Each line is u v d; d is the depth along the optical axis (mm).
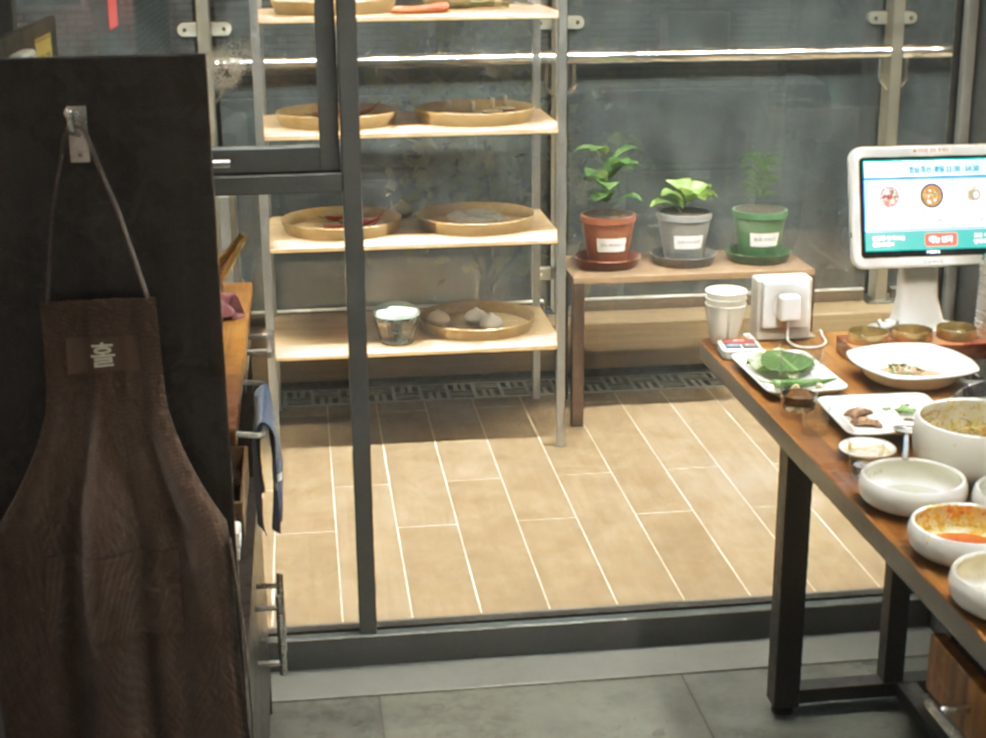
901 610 2776
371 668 2994
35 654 1865
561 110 3962
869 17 4829
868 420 2180
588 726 2780
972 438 1909
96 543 1808
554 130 3977
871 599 3122
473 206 4405
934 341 2534
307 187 2717
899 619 2781
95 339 1754
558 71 3933
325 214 4348
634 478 3999
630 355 4884
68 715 1904
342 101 2680
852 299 5087
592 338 4851
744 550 3541
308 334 4282
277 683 2938
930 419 2054
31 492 1798
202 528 1824
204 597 1854
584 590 3340
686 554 3522
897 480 1962
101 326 1750
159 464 1819
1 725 1861
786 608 2737
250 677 2071
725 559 3493
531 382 4821
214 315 1793
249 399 2642
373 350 4119
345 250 2761
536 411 4544
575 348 4330
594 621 3044
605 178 4301
